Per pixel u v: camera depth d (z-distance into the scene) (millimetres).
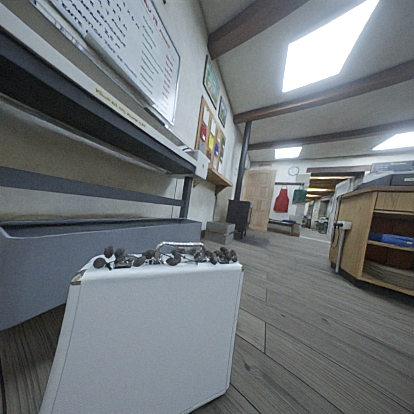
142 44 964
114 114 517
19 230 430
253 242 2373
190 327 325
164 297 294
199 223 993
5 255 297
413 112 2410
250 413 371
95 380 261
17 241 297
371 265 1306
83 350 248
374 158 3601
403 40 1607
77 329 242
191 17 1348
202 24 1501
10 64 350
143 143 640
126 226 719
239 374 437
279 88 2104
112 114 511
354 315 834
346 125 2721
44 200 660
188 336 325
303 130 2964
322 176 4330
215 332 355
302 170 4281
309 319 721
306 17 1444
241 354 491
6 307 303
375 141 3138
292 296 897
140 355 286
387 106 2303
